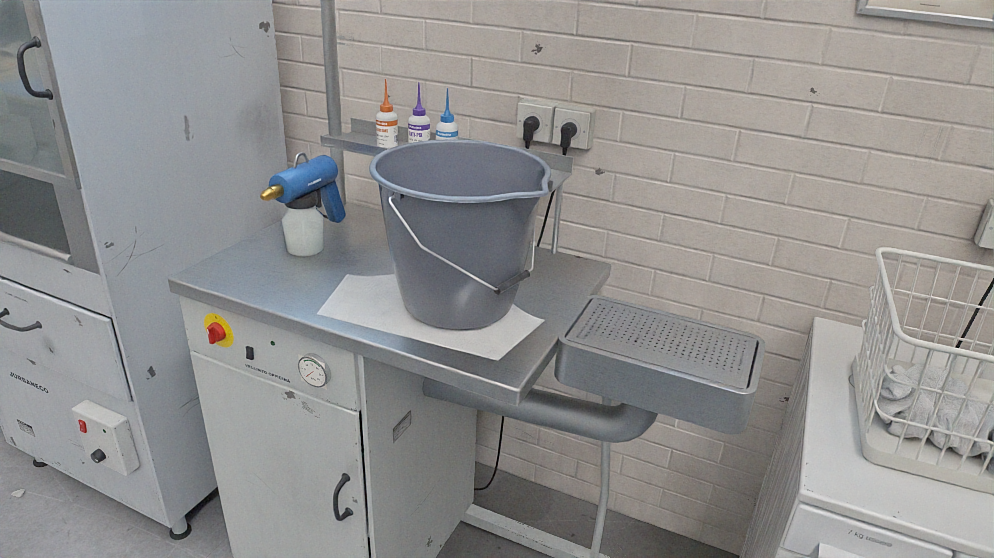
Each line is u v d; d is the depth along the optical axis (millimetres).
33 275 1557
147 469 1701
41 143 1801
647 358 1154
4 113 1797
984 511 962
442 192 1315
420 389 1461
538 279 1390
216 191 1667
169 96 1476
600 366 1170
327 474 1375
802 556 1035
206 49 1537
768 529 1265
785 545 1035
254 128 1736
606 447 1575
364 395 1246
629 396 1170
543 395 1376
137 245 1490
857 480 1011
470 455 1859
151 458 1669
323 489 1403
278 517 1523
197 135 1573
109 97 1345
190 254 1637
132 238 1474
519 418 1389
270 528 1558
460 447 1772
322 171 1414
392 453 1407
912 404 969
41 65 1224
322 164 1422
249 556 1656
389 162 1213
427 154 1277
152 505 1772
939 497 984
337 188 1499
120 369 1540
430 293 1146
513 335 1197
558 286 1368
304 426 1342
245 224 1788
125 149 1407
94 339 1531
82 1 1246
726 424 1112
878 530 959
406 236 1103
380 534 1444
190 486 1820
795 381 1502
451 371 1102
